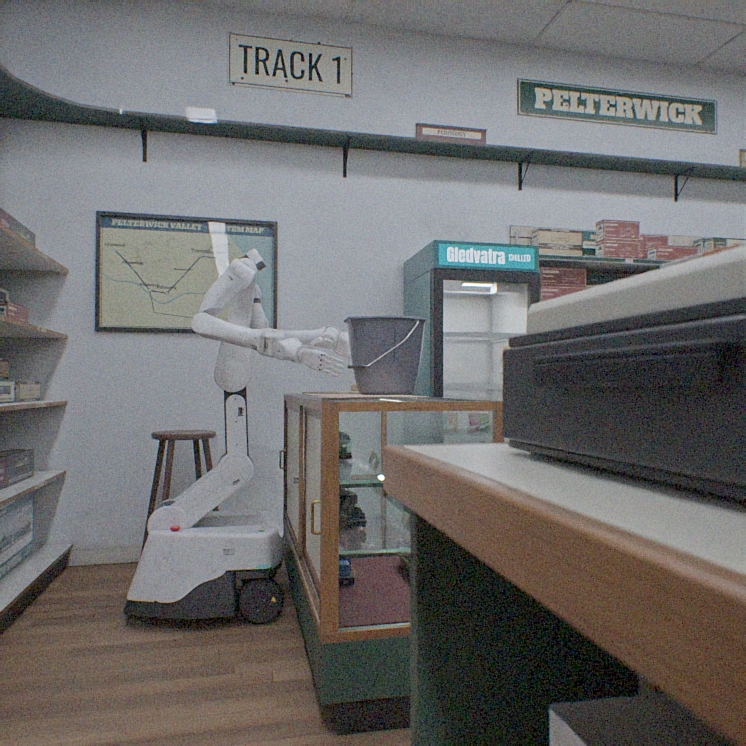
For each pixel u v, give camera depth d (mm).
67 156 3351
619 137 4071
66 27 3364
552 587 289
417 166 3772
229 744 1662
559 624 620
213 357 3493
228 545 2463
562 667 619
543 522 298
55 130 3341
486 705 601
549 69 3973
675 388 332
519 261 3252
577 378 399
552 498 332
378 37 3735
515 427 524
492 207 3871
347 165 3679
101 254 3370
